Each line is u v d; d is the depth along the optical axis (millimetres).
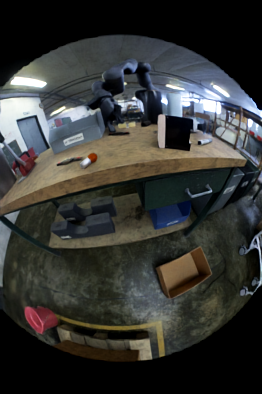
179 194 332
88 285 653
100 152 260
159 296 514
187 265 634
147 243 869
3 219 335
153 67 1272
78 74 1412
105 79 228
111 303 526
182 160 190
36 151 2327
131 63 199
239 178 461
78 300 538
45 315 261
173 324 265
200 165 201
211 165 201
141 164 192
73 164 241
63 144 380
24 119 1408
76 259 838
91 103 327
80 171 204
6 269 589
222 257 537
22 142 1559
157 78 2446
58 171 235
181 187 306
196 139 282
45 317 236
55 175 223
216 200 410
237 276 288
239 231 599
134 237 767
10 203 206
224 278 378
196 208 930
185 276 572
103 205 792
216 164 199
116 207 1000
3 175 239
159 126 187
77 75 1462
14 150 1322
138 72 311
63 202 1438
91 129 355
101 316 429
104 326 345
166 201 351
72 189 215
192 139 279
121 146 267
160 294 525
